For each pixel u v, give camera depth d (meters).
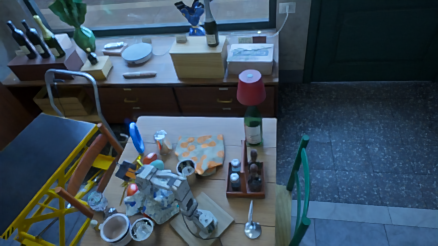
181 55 1.883
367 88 2.484
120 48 2.373
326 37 2.271
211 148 1.268
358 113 2.304
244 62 1.887
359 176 1.919
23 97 2.506
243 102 1.056
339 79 2.558
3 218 1.325
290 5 2.110
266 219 1.030
